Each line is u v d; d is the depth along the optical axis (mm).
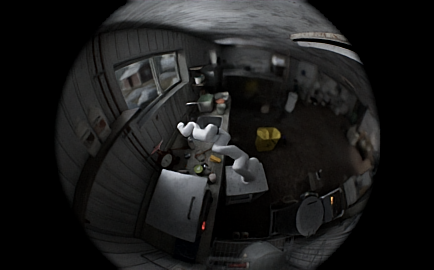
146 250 290
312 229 403
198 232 473
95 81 205
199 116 1600
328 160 1678
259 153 2134
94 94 231
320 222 411
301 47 911
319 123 2779
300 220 538
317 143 2135
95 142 235
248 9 282
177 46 919
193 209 524
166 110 1053
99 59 155
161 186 625
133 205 542
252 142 2357
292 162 1877
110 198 338
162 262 232
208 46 2146
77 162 139
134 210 534
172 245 463
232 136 2523
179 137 1311
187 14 355
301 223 511
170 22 429
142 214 594
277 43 1382
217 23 668
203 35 1284
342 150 1735
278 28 519
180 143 1238
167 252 399
